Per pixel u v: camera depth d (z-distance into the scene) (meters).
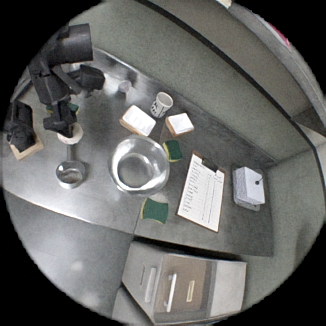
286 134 0.742
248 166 0.906
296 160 0.851
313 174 0.728
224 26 0.415
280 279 0.640
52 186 0.391
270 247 0.751
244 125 0.761
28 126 0.295
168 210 0.541
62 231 0.990
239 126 0.775
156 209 0.492
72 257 0.958
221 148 0.832
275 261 0.724
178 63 0.558
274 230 0.812
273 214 0.859
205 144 0.776
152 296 0.575
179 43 0.492
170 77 0.617
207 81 0.600
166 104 0.656
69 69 0.451
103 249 1.080
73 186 0.387
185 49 0.507
